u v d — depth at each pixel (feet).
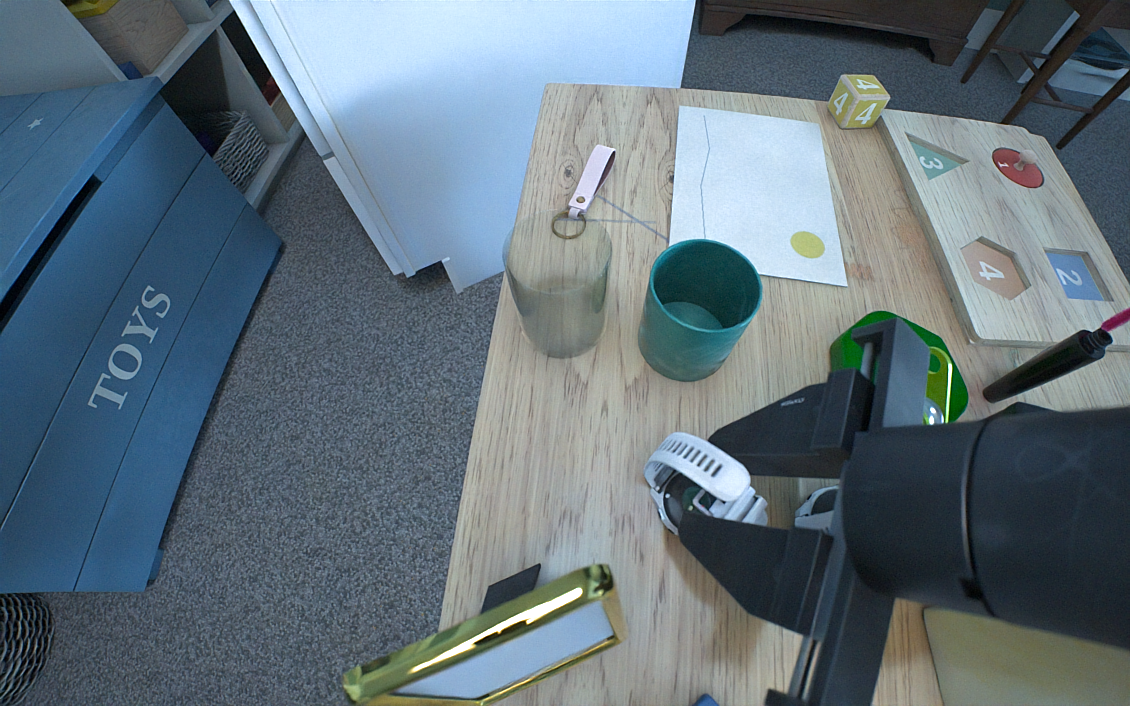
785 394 1.006
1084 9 2.887
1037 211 1.198
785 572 0.474
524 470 0.946
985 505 0.312
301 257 3.393
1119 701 0.433
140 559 2.221
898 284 1.133
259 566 2.402
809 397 0.611
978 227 1.167
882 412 0.494
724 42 4.595
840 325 1.082
